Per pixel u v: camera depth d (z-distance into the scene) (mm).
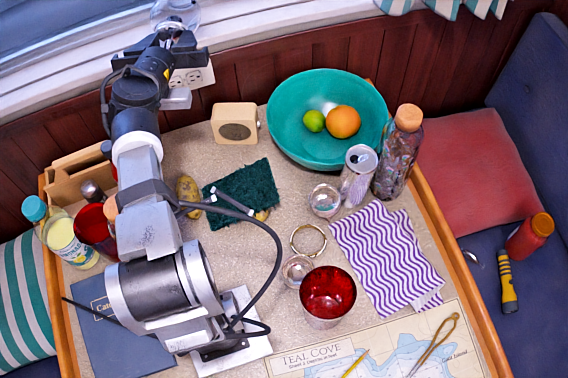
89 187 827
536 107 1072
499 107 1232
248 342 764
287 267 827
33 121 831
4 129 814
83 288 812
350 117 905
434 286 786
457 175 1072
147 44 667
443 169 1086
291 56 939
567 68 924
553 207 1101
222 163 951
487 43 1088
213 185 902
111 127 503
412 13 909
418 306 775
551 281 1050
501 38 1080
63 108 836
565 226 1061
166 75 595
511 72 1139
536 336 997
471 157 1097
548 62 982
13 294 963
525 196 1061
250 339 770
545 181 1113
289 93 948
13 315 934
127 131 473
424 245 850
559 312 1015
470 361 737
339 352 762
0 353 906
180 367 758
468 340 756
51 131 886
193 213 865
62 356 735
